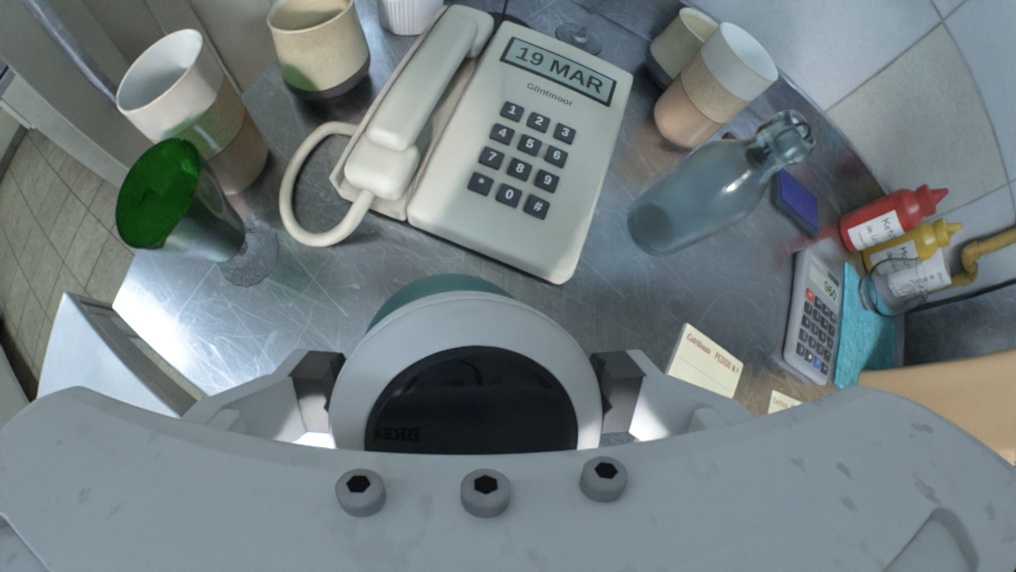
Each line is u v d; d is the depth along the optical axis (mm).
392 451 66
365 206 228
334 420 70
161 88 158
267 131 266
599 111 260
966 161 157
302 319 236
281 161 262
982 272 209
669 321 279
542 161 250
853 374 303
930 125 185
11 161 857
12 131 780
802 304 294
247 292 233
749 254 313
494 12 332
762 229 326
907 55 154
